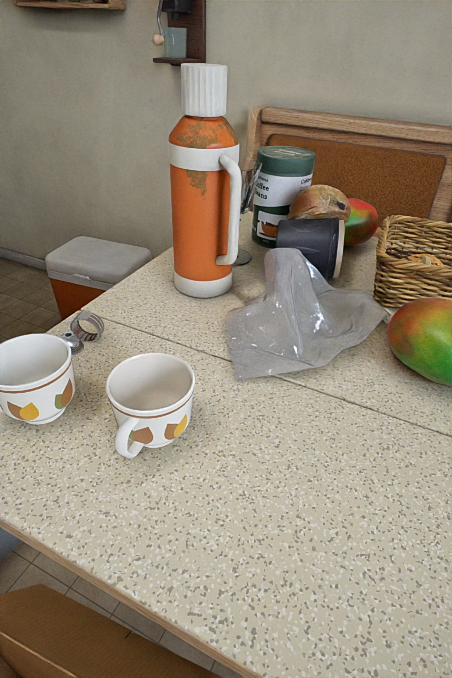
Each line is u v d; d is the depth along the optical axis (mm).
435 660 265
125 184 1689
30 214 2040
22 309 1907
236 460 384
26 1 1427
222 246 574
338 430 417
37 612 703
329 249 610
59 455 381
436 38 1031
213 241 561
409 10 1025
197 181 510
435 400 458
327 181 1235
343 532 332
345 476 374
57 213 1953
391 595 295
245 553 315
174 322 561
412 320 461
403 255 765
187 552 314
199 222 542
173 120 1451
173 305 595
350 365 501
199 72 456
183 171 509
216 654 271
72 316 563
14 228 2152
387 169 1151
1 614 656
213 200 527
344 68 1148
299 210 654
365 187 1197
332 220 626
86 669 595
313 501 353
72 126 1651
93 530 325
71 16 1412
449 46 1028
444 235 682
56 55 1515
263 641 270
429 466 386
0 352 401
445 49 1034
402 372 494
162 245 1775
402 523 340
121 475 366
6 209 2099
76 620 724
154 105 1452
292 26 1149
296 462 384
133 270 1586
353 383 475
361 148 1158
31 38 1523
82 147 1685
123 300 601
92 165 1711
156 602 286
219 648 267
